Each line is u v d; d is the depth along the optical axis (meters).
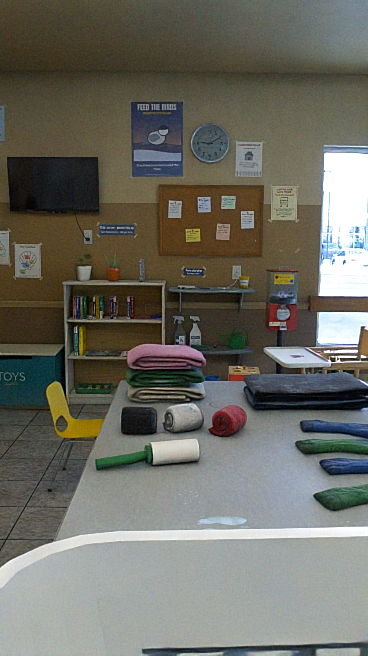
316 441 1.307
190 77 4.561
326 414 1.570
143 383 1.667
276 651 0.386
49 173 4.562
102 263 4.783
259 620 0.385
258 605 0.384
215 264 4.792
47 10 3.322
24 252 4.762
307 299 4.844
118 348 4.884
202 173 4.677
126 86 4.567
